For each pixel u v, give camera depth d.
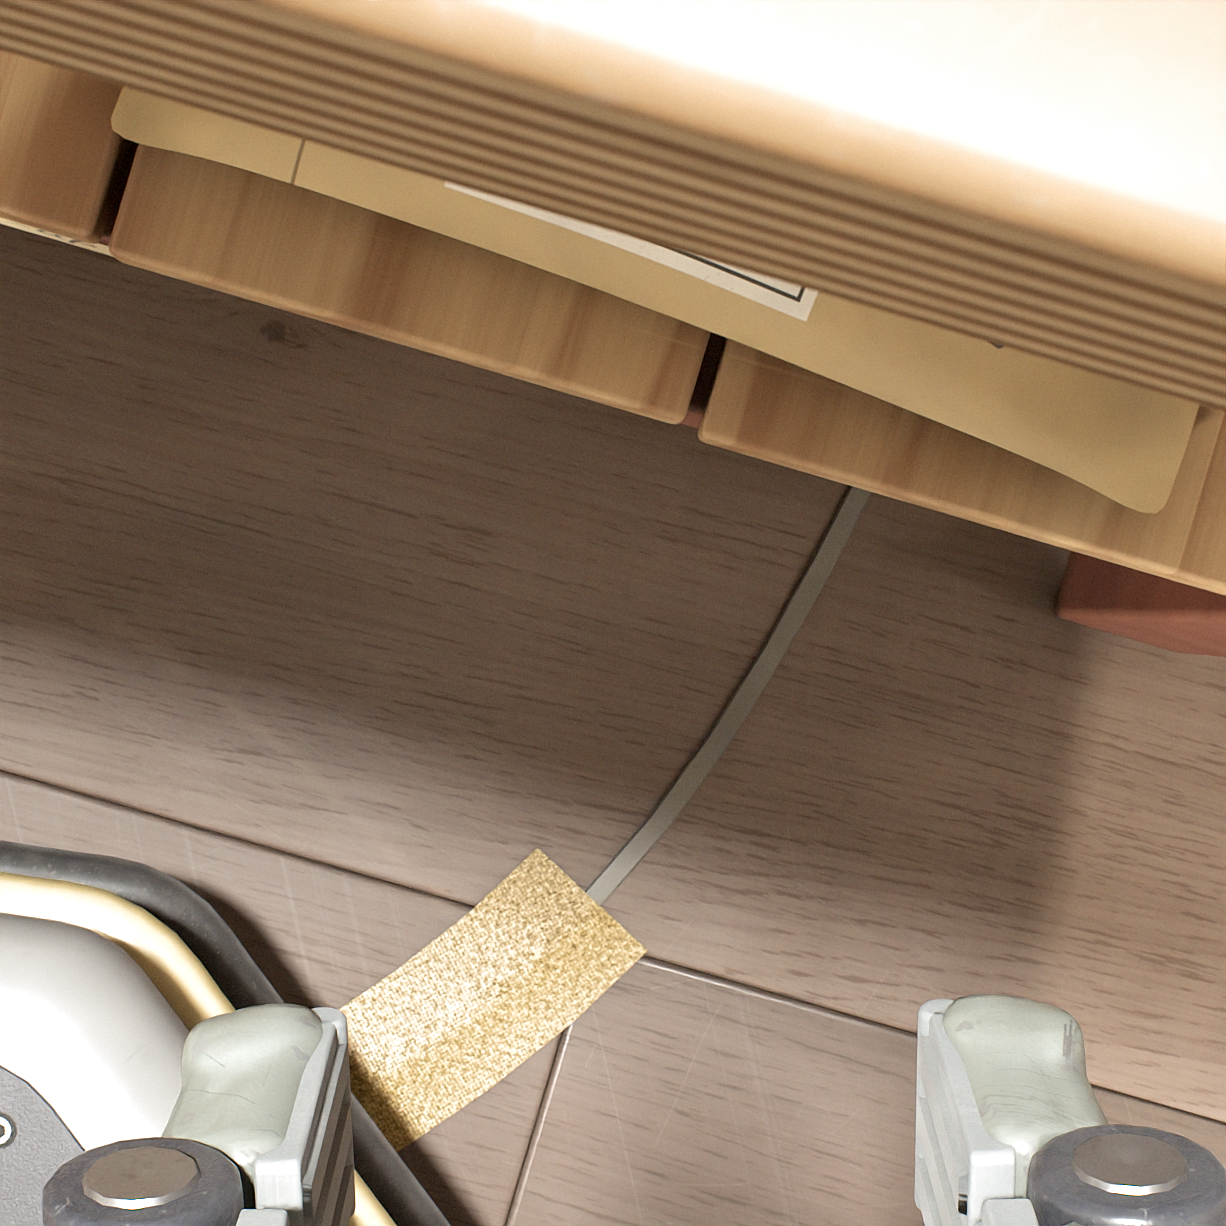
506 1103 0.933
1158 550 0.647
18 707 0.928
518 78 0.075
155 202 0.640
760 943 0.935
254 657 0.930
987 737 0.937
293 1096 0.233
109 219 0.656
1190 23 0.073
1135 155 0.073
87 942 0.689
